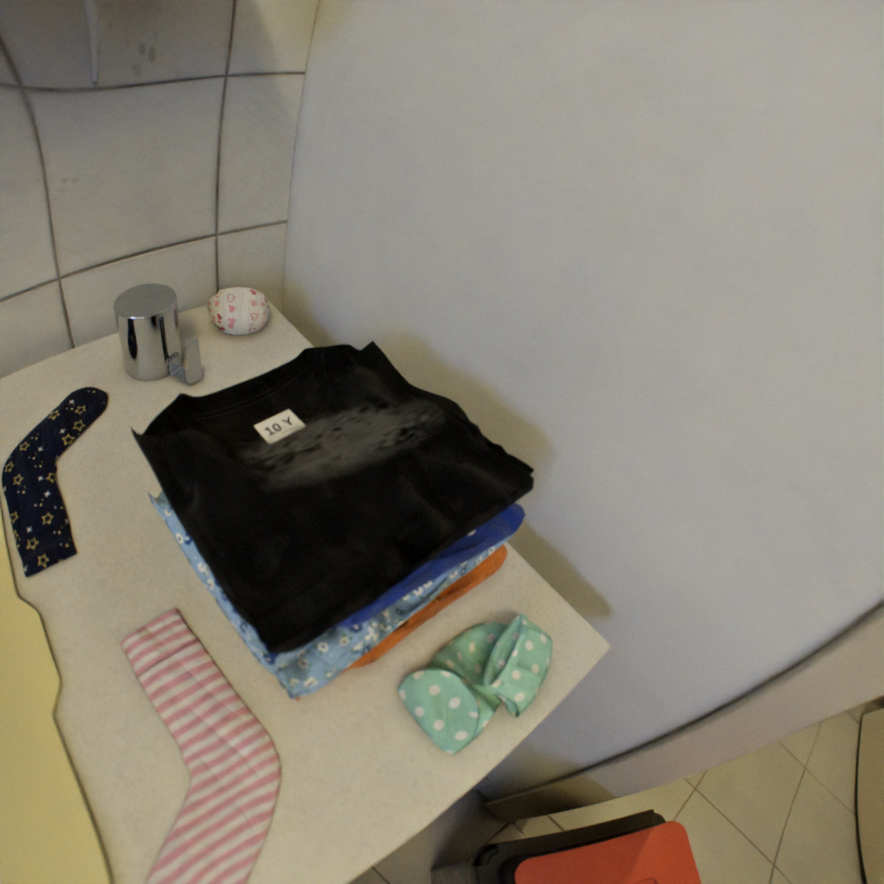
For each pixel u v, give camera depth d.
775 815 0.886
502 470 0.351
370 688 0.325
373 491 0.308
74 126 0.338
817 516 0.270
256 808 0.246
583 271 0.341
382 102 0.410
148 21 0.318
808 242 0.218
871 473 0.232
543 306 0.379
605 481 0.398
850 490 0.247
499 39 0.298
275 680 0.313
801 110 0.187
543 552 0.486
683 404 0.323
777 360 0.261
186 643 0.309
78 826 0.204
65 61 0.300
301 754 0.283
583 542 0.441
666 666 0.414
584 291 0.347
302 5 0.395
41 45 0.287
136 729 0.261
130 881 0.197
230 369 0.511
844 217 0.195
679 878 0.407
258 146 0.503
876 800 0.892
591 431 0.391
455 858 0.772
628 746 0.494
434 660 0.342
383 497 0.312
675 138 0.251
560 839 0.484
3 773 0.209
